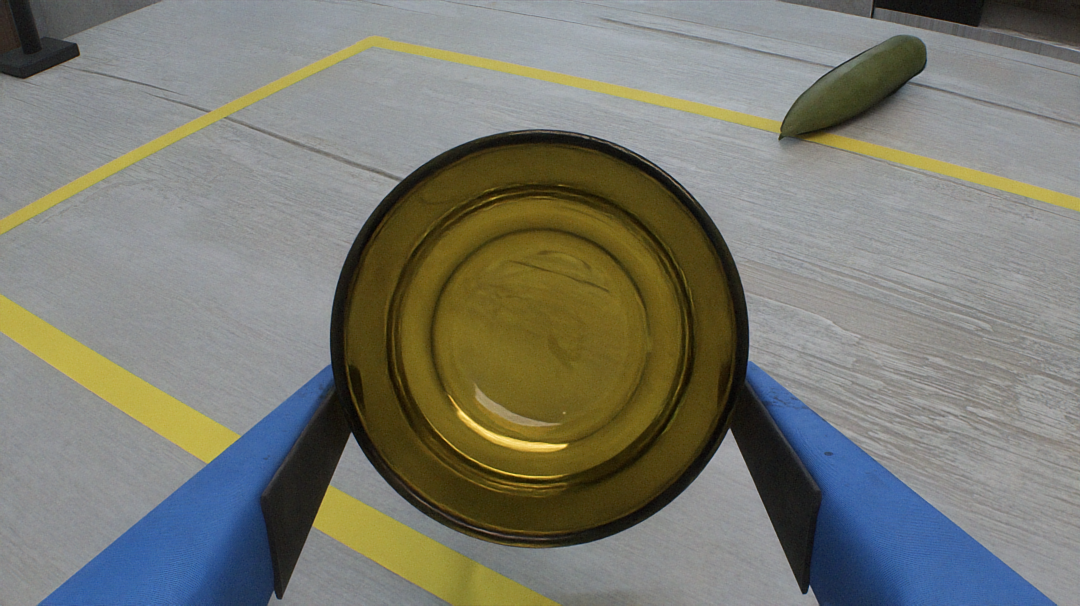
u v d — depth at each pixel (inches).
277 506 4.89
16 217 18.50
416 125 21.75
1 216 18.60
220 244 17.28
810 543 4.87
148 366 14.13
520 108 22.47
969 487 11.63
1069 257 16.40
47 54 26.72
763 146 20.47
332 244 17.17
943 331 14.53
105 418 13.08
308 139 21.26
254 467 4.99
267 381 13.79
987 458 12.06
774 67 24.79
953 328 14.60
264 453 5.18
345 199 18.67
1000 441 12.33
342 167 19.94
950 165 19.65
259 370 14.02
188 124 22.32
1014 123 21.72
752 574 10.62
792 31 27.52
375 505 11.66
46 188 19.65
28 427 12.89
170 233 17.70
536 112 22.24
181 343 14.63
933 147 20.45
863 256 16.50
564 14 29.05
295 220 17.99
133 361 14.24
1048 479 11.66
